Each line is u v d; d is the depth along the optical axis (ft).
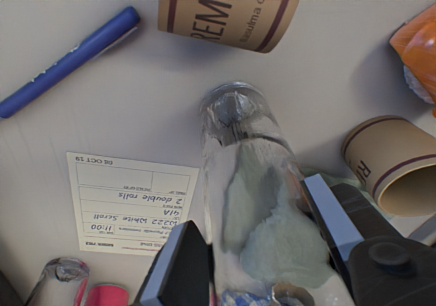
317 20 0.522
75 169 0.734
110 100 0.612
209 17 0.367
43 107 0.617
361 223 0.204
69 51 0.522
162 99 0.614
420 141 0.571
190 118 0.648
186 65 0.567
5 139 0.668
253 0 0.349
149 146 0.697
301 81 0.599
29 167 0.726
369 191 0.619
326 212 0.213
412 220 0.928
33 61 0.552
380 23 0.533
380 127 0.633
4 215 0.843
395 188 0.683
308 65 0.577
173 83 0.591
